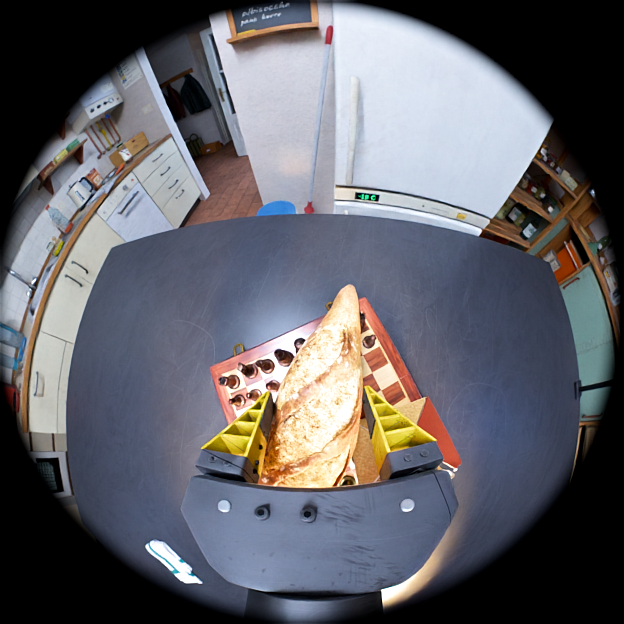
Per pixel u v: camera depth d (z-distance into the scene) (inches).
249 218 18.17
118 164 32.24
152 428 10.96
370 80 7.53
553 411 7.35
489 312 12.47
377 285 14.18
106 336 14.57
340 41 4.44
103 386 12.36
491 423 9.10
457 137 9.82
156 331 14.21
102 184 29.10
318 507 1.97
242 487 2.31
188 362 12.99
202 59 36.18
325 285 14.49
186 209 60.35
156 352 13.46
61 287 19.17
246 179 72.84
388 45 3.93
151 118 29.09
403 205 20.34
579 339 14.22
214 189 72.91
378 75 6.90
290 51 12.71
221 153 93.68
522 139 5.68
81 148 15.60
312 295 14.26
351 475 8.55
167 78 38.50
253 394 9.96
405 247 15.40
